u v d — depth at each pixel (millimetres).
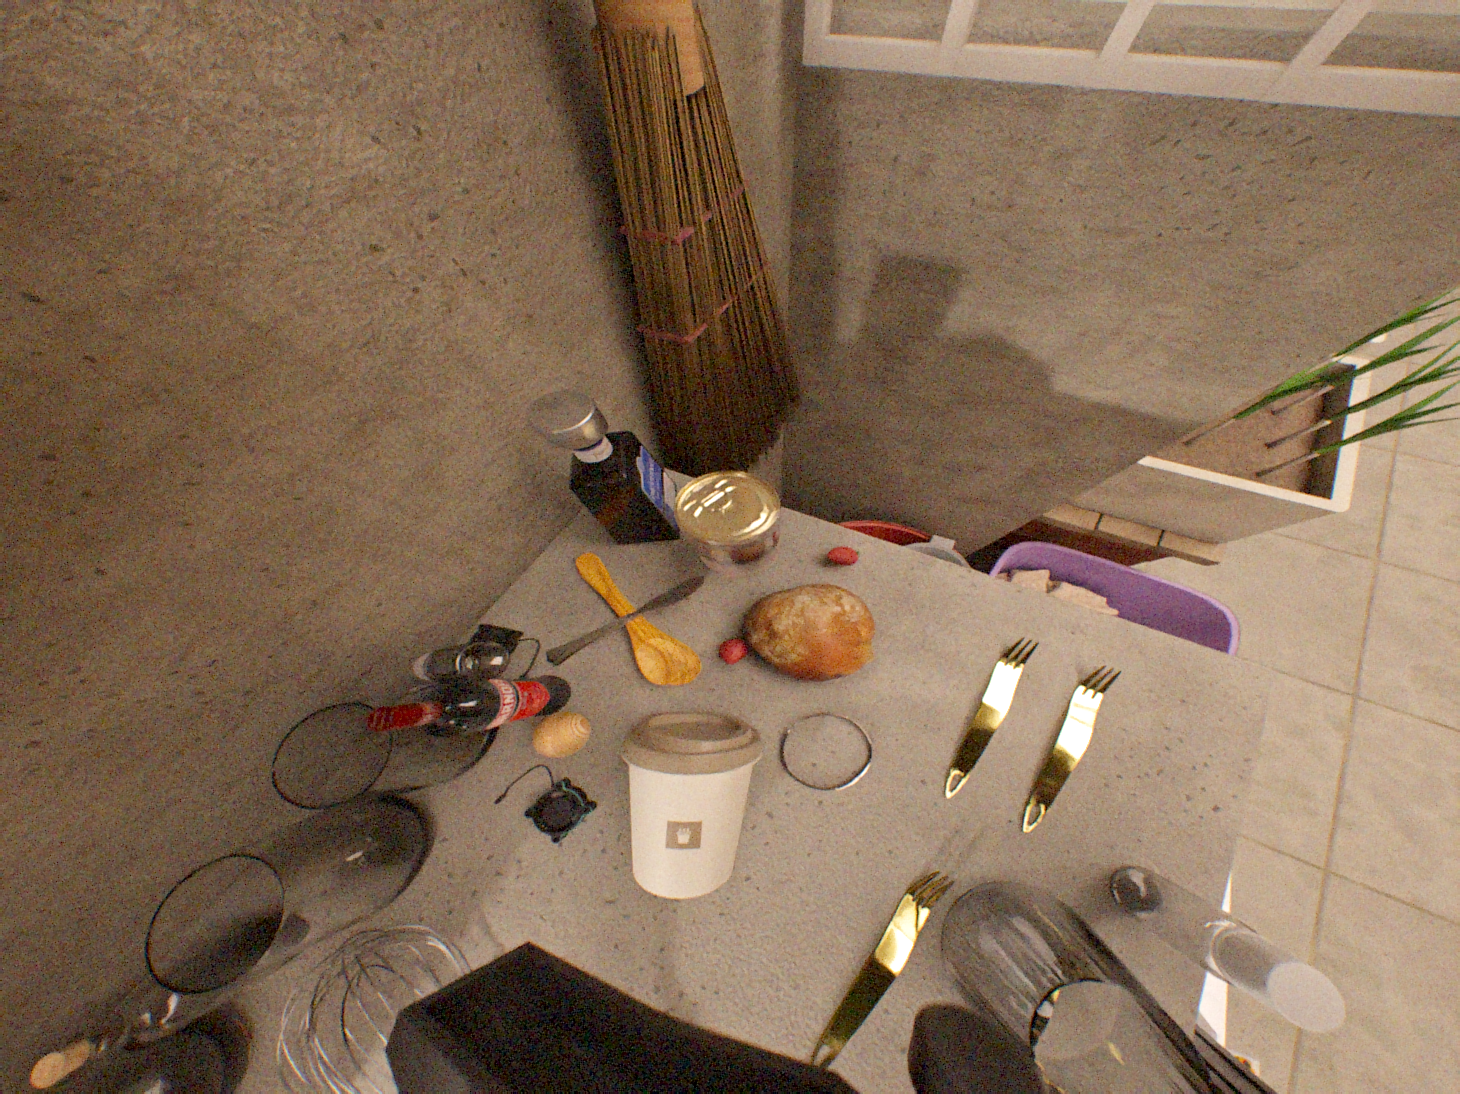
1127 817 282
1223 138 285
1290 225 311
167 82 125
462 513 301
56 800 196
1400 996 773
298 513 215
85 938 242
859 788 300
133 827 231
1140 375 461
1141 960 253
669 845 235
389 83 161
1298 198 297
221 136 137
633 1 172
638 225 250
